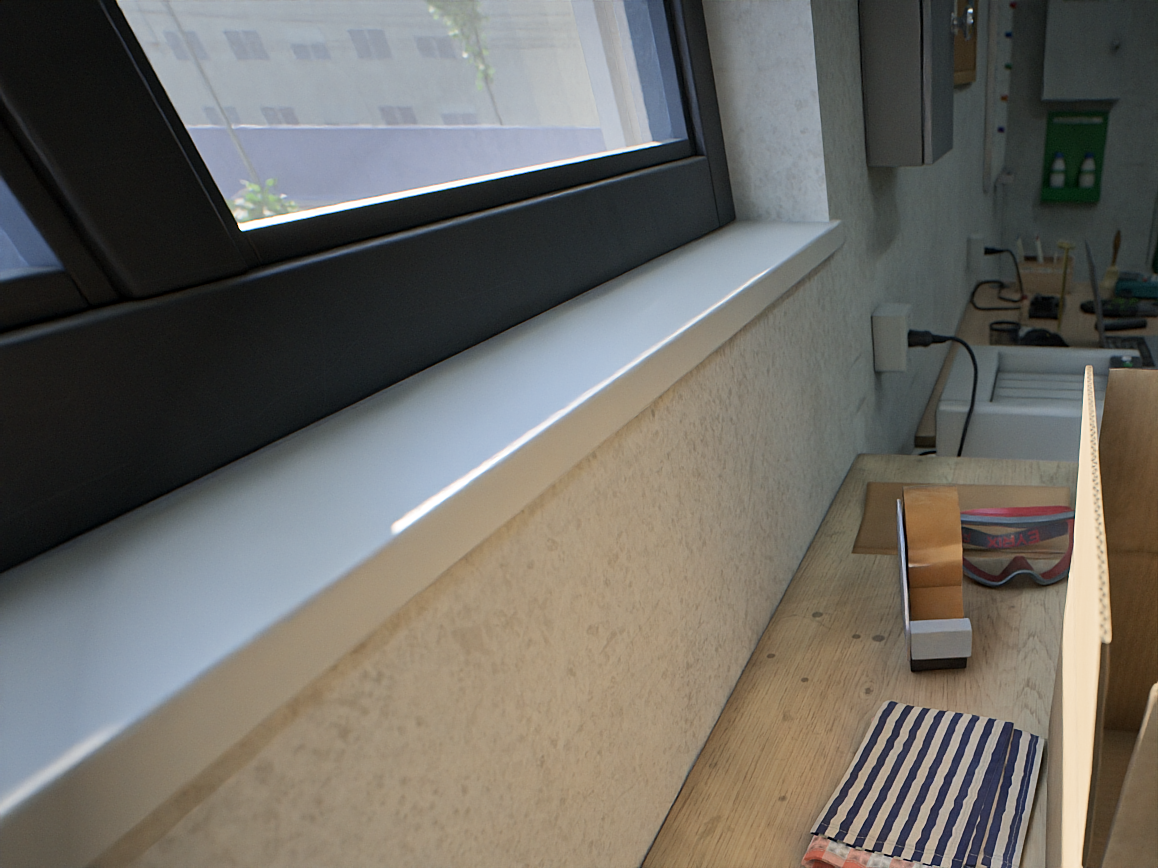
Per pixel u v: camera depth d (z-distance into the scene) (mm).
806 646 709
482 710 352
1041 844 529
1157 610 530
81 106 274
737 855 522
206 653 226
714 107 765
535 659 388
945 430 1154
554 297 541
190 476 316
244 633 234
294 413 358
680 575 545
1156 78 3384
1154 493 475
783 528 769
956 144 1828
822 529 887
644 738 512
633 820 506
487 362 446
